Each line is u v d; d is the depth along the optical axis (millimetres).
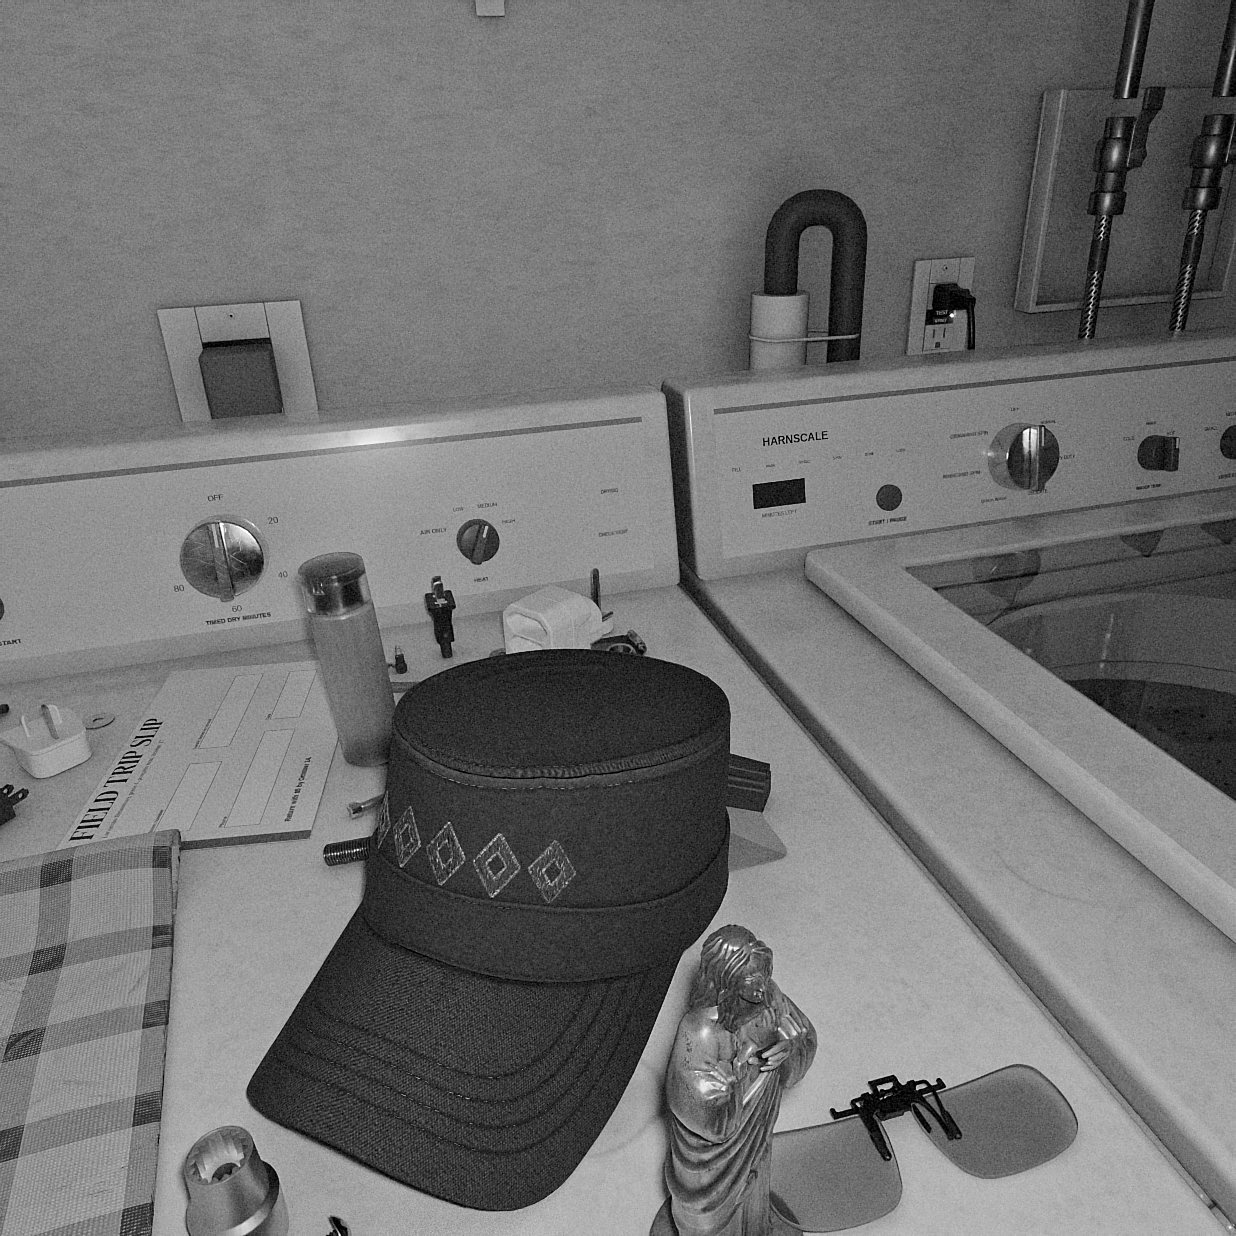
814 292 971
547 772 368
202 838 539
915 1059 398
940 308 997
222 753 616
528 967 371
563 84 828
